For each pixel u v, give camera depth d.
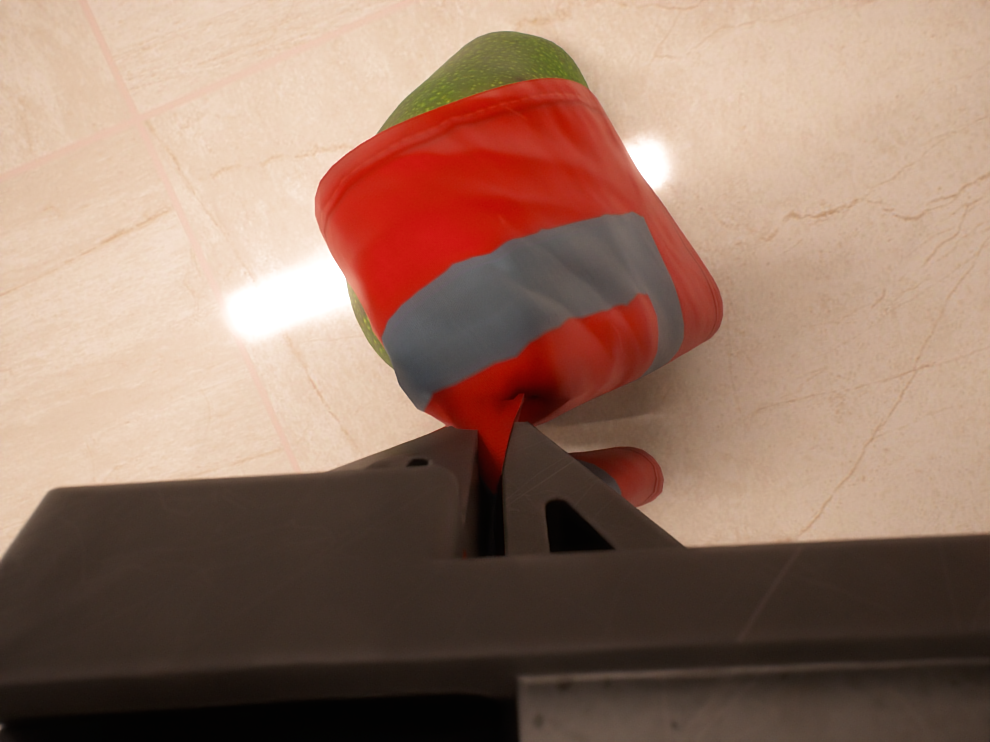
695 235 0.205
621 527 0.081
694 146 0.200
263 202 0.213
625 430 0.220
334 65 0.202
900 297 0.205
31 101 0.212
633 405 0.218
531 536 0.081
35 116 0.212
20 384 0.233
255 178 0.211
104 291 0.223
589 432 0.221
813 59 0.192
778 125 0.197
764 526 0.224
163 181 0.214
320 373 0.224
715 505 0.224
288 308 0.220
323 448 0.230
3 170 0.217
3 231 0.221
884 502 0.219
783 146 0.198
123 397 0.231
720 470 0.221
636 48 0.195
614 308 0.127
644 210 0.161
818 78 0.193
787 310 0.208
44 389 0.233
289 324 0.221
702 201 0.203
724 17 0.192
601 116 0.164
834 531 0.222
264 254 0.217
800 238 0.203
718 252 0.206
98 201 0.217
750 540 0.225
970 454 0.214
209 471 0.235
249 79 0.205
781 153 0.198
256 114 0.207
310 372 0.224
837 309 0.207
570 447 0.223
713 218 0.204
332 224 0.124
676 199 0.203
